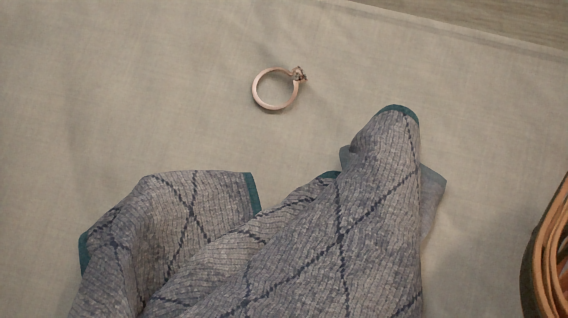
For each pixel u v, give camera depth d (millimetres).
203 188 453
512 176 468
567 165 471
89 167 470
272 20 500
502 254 454
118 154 472
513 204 463
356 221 436
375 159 448
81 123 478
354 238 433
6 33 497
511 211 462
